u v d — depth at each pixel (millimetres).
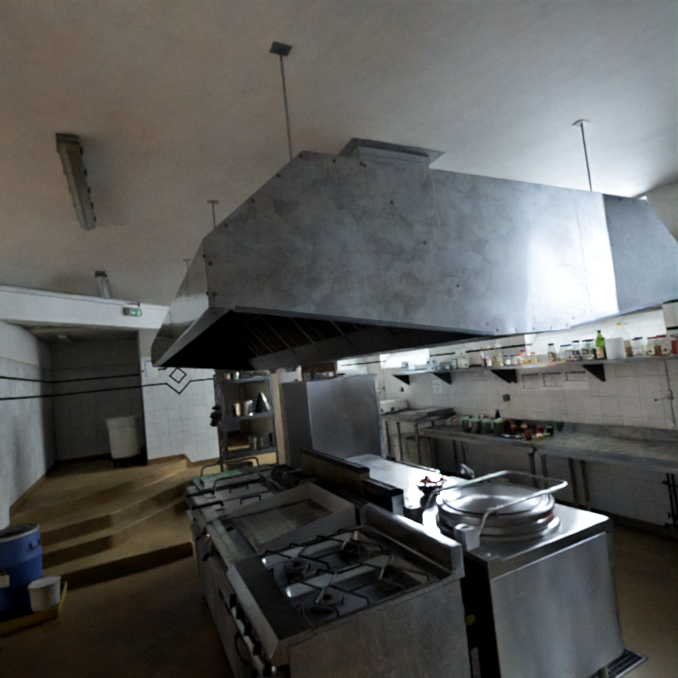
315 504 3163
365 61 1893
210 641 3117
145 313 6772
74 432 7932
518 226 1906
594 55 2006
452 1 1618
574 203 2098
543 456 4352
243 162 2671
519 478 5504
